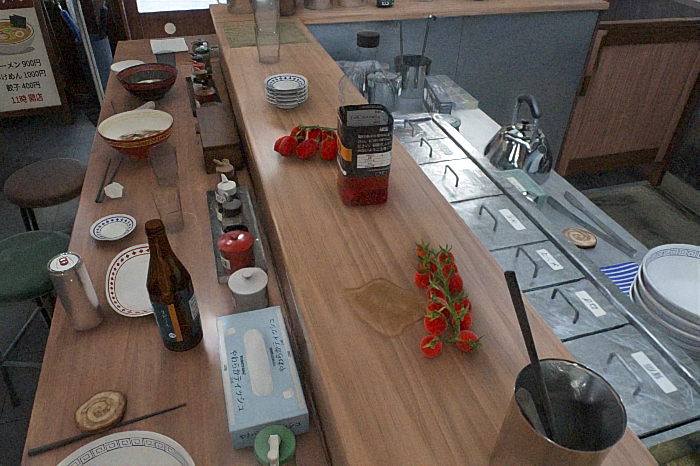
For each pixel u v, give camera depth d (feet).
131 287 3.304
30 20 10.374
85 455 2.132
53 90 11.044
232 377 2.584
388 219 2.701
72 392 2.678
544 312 2.591
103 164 4.626
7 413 5.545
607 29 7.412
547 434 1.666
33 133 11.059
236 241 3.349
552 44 7.275
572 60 7.532
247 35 5.340
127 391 2.693
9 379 5.412
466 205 3.369
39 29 10.492
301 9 6.284
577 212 4.254
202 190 4.299
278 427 2.205
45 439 2.457
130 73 5.883
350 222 2.673
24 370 6.016
